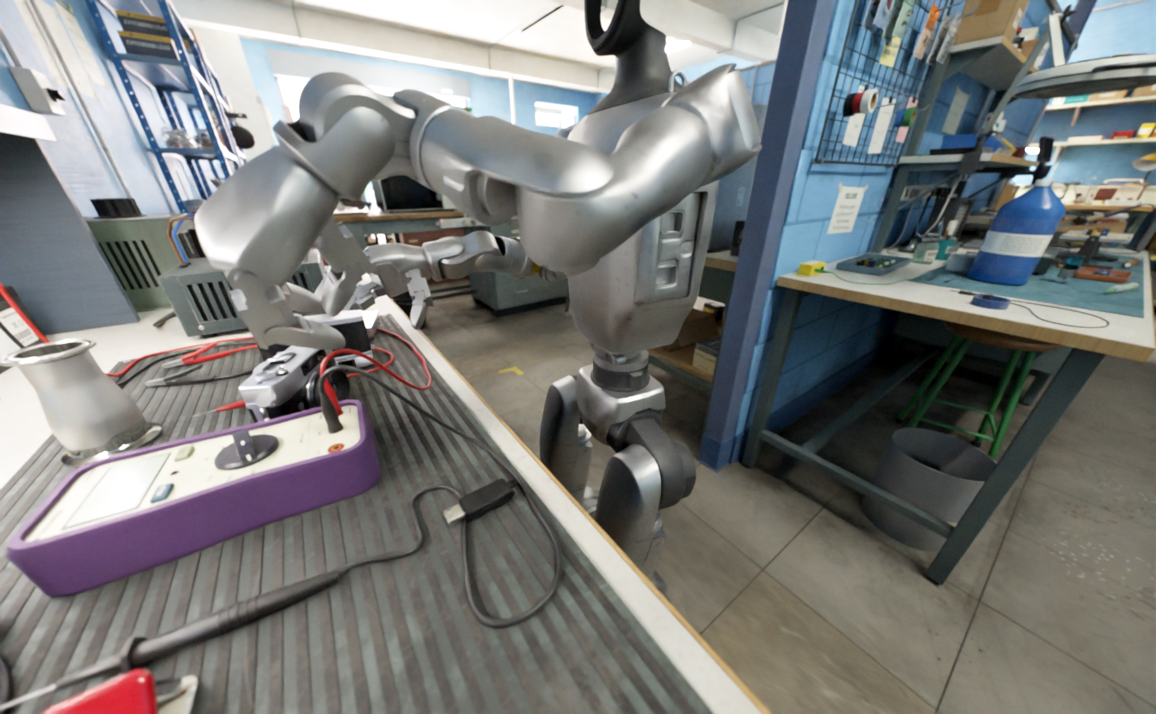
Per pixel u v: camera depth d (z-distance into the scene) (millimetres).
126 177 1642
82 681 178
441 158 242
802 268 1153
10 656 195
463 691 182
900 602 1015
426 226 2521
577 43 5323
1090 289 1000
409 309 2778
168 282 543
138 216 734
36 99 1114
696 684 186
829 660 892
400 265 531
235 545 254
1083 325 757
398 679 186
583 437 724
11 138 528
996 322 806
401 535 262
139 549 231
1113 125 3358
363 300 546
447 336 2764
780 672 871
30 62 1192
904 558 1133
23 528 216
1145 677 861
